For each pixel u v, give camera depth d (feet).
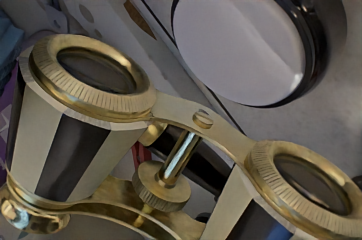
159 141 0.478
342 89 0.842
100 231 1.781
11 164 0.404
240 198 0.372
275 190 0.354
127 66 0.415
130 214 0.467
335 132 0.919
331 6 0.713
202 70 0.877
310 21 0.699
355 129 0.882
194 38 0.834
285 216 0.350
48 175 0.386
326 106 0.891
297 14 0.691
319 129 0.941
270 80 0.780
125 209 0.470
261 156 0.380
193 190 1.326
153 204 0.431
